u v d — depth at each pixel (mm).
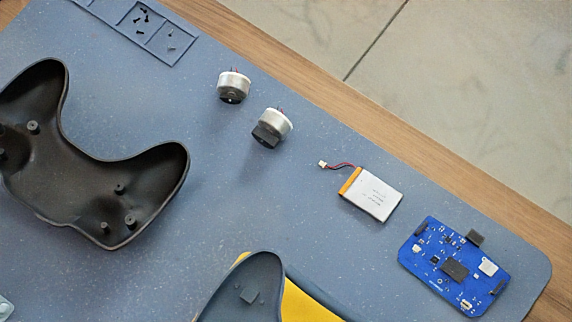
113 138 819
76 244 789
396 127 819
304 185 801
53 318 769
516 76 1659
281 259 744
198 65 841
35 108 827
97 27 855
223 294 744
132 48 848
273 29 1702
